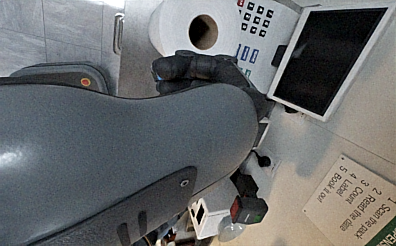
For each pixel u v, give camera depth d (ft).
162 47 0.710
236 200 1.486
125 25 1.227
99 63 3.788
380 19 0.976
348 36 1.096
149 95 1.526
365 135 1.199
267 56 1.585
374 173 1.128
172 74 0.325
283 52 1.504
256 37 1.489
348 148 1.282
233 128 0.179
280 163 1.818
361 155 1.208
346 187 1.258
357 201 1.192
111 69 3.930
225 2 0.712
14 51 3.196
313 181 1.490
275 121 1.935
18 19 3.029
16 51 3.206
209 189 0.233
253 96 0.222
